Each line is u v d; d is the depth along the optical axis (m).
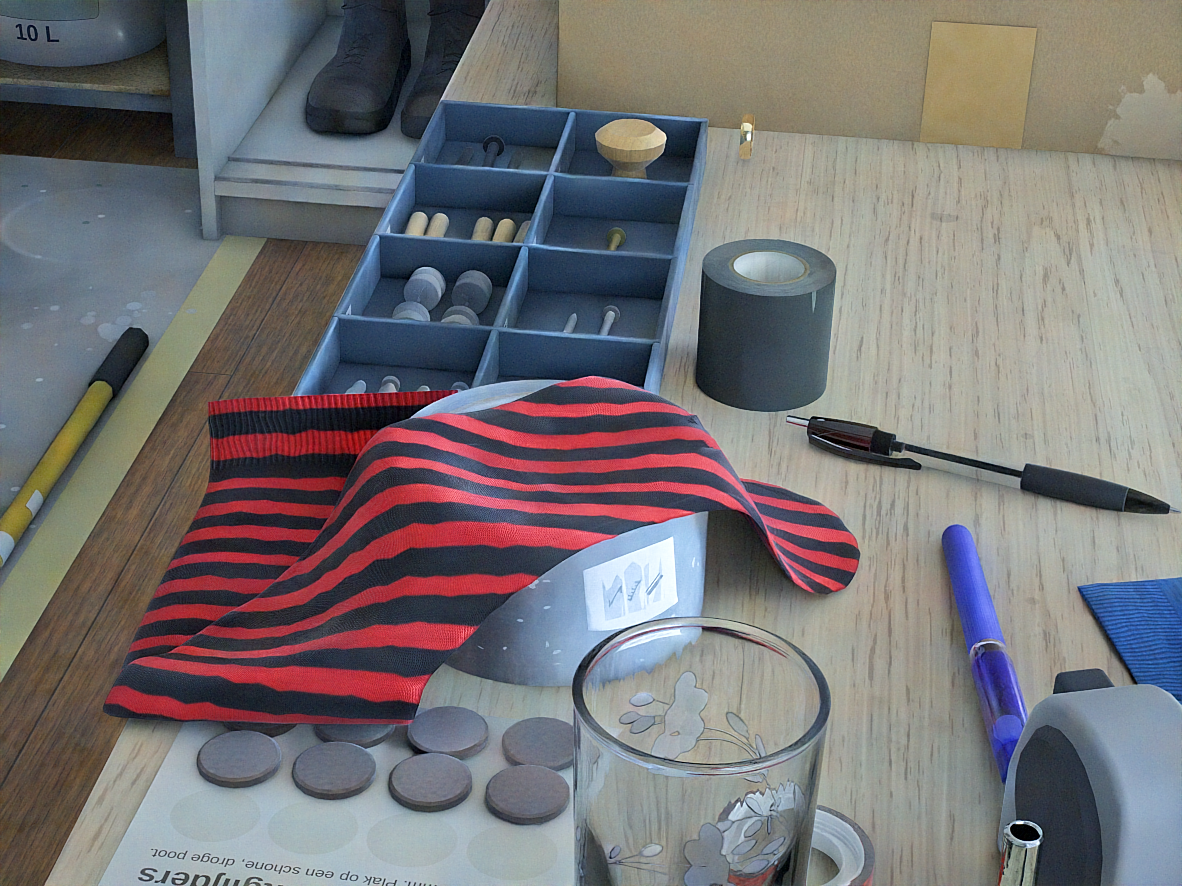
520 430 0.722
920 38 1.050
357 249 2.694
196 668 0.661
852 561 0.747
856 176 1.036
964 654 0.706
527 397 0.734
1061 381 0.866
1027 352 0.887
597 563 0.665
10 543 2.073
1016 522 0.775
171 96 2.882
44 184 2.834
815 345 0.833
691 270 0.944
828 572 0.739
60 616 2.009
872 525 0.771
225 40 2.664
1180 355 0.888
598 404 0.730
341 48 2.872
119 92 2.894
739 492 0.691
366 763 0.643
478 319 0.870
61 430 2.251
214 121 2.646
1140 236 0.985
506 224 0.952
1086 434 0.830
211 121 2.633
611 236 0.953
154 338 2.478
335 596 0.679
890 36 1.051
